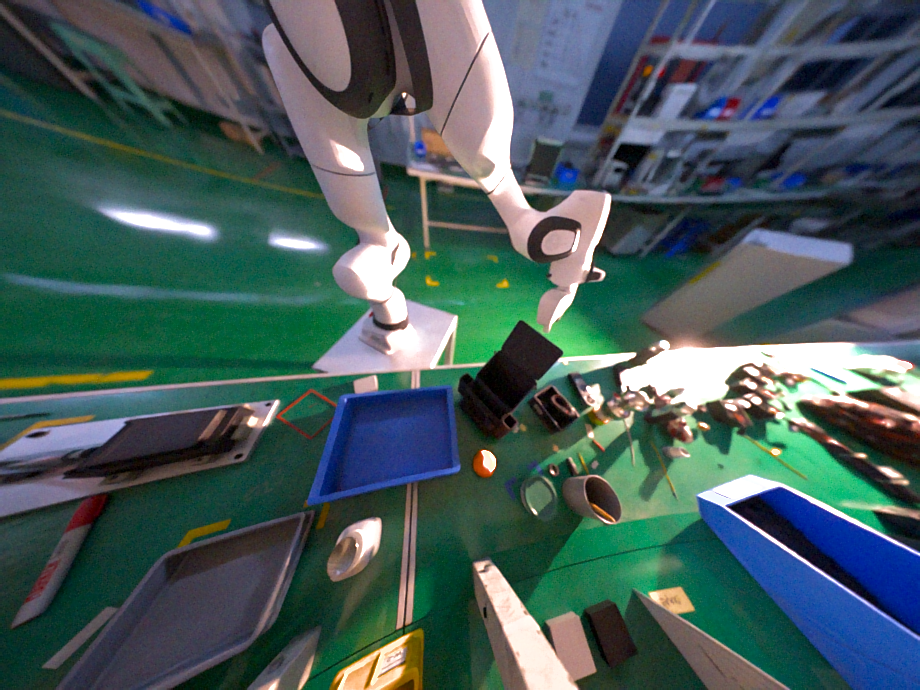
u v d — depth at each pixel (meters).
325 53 0.245
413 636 0.360
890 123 3.030
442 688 0.354
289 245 2.258
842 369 0.974
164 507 0.430
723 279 1.838
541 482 0.488
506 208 0.462
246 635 0.352
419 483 0.483
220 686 0.344
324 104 0.319
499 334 1.923
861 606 0.413
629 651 0.391
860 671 0.438
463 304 2.117
